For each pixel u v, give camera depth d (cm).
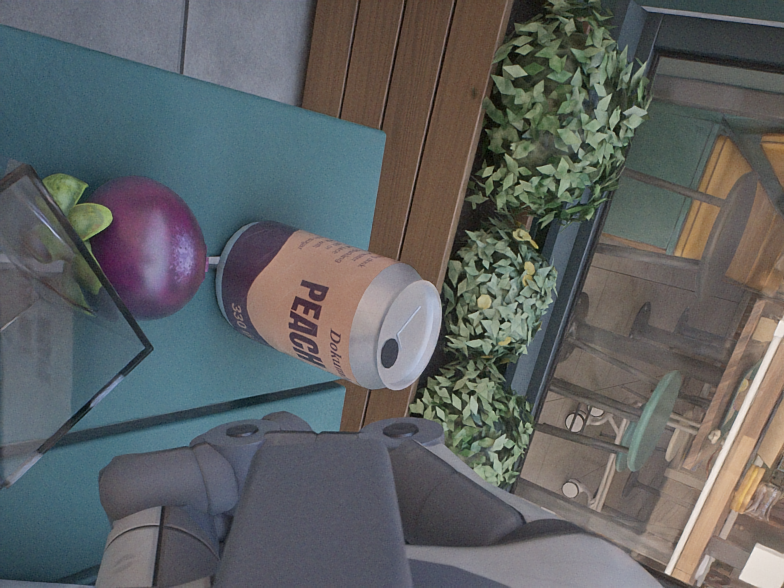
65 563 37.0
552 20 118.9
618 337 283.2
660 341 379.6
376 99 114.2
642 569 8.5
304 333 34.5
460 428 125.7
